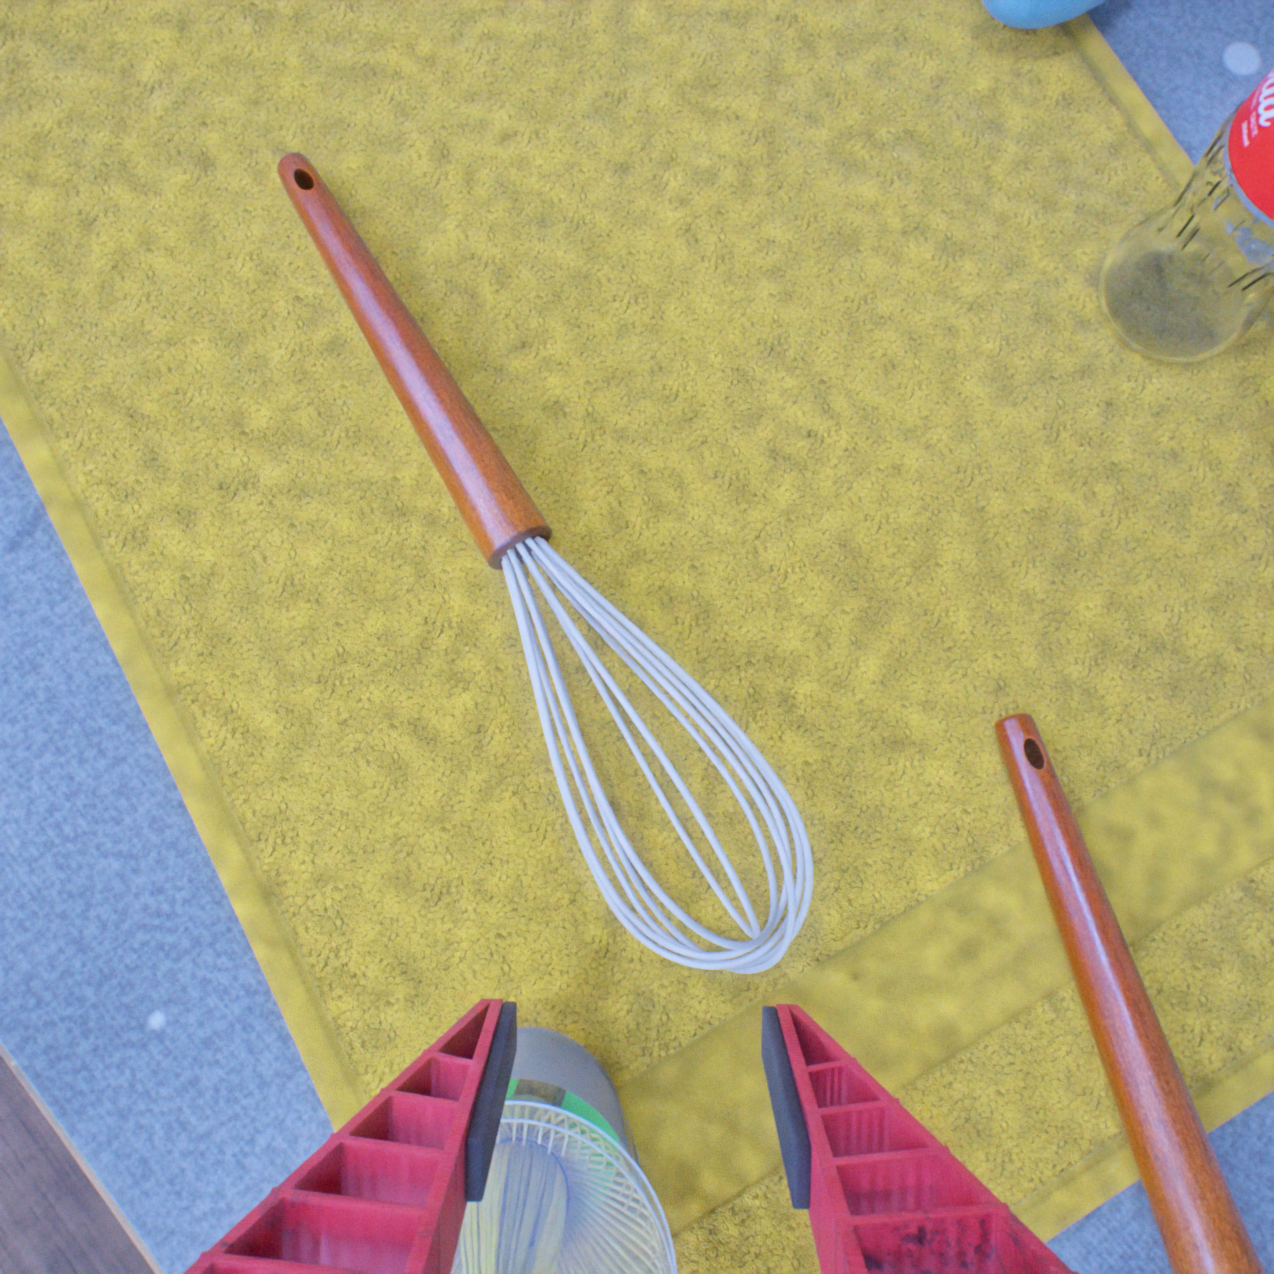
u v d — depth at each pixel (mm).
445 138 376
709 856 326
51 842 319
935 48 396
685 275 370
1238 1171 319
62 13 376
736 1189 305
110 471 341
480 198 371
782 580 347
